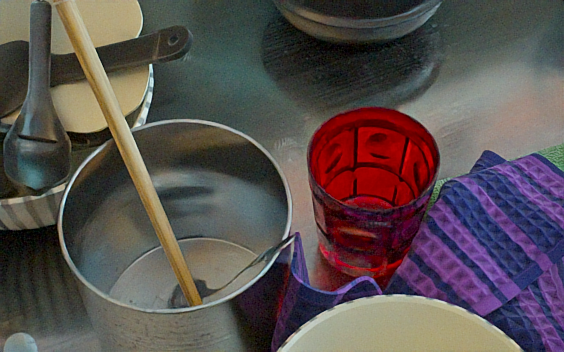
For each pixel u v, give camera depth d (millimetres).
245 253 665
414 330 522
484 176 643
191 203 640
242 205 626
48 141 639
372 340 528
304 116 741
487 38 787
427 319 515
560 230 623
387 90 755
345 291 545
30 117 640
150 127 571
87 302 535
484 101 746
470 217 621
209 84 763
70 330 634
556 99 745
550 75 761
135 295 647
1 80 675
